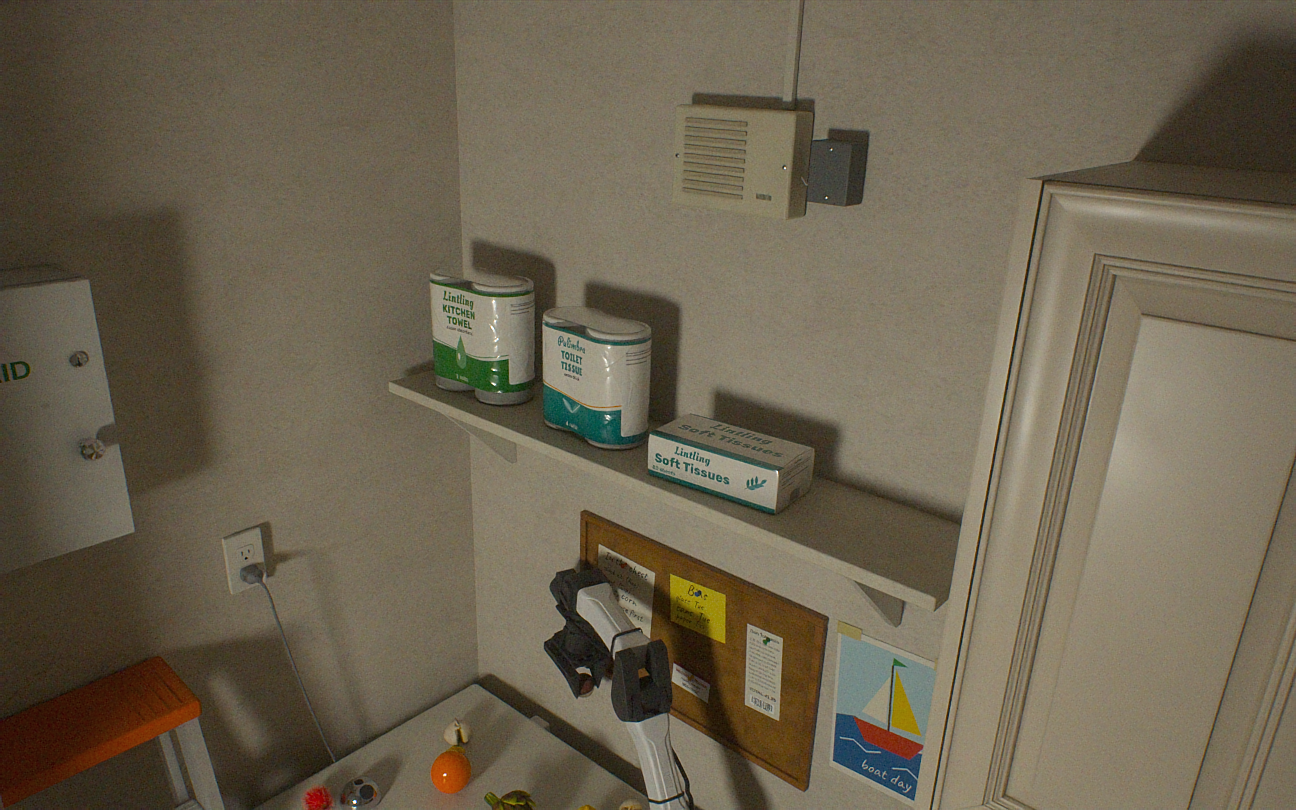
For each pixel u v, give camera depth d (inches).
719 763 71.40
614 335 58.40
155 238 58.11
